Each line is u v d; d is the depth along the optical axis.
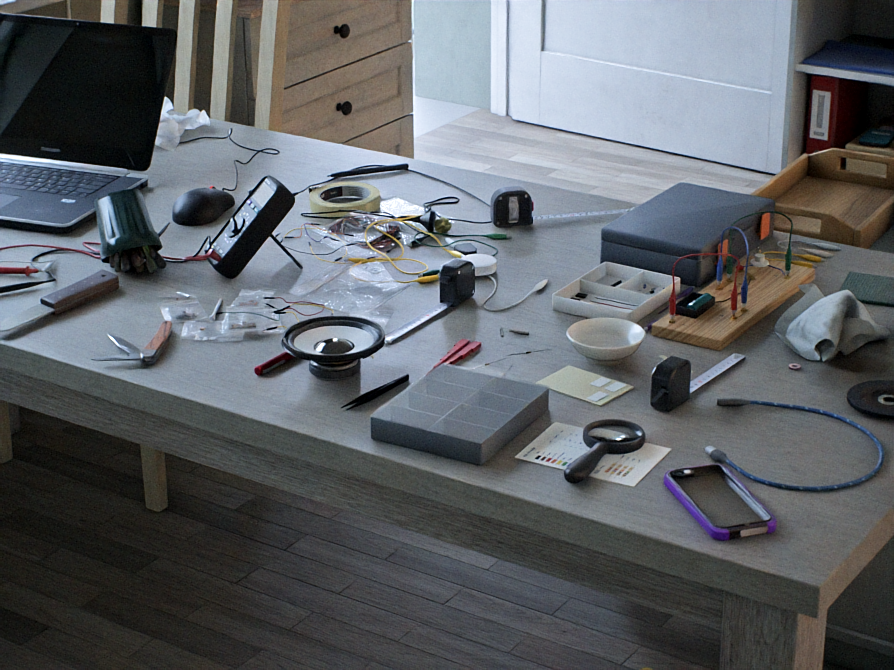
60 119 3.108
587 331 2.434
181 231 2.855
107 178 3.035
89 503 3.646
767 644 1.992
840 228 2.866
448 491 2.123
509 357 2.415
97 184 3.008
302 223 2.883
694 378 2.351
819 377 2.350
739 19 5.346
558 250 2.767
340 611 3.277
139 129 3.058
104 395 2.394
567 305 2.541
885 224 2.956
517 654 3.147
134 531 3.543
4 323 2.504
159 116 3.050
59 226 2.837
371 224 2.802
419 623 3.239
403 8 4.704
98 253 2.765
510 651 3.156
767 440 2.191
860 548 1.972
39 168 3.086
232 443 2.362
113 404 2.462
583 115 5.768
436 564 3.421
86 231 2.859
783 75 5.301
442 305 2.567
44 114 3.119
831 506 2.043
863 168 5.092
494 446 2.157
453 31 6.045
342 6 4.489
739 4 5.330
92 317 2.548
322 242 2.807
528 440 2.196
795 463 2.137
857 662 3.087
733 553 1.952
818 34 5.141
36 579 3.385
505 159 5.590
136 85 3.073
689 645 3.168
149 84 3.066
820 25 5.139
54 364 2.428
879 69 4.976
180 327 2.514
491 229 2.852
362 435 2.212
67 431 3.937
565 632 3.209
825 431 2.211
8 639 3.203
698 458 2.150
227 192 2.955
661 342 2.455
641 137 5.663
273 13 3.614
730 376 2.355
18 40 3.160
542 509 2.056
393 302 2.588
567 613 3.264
